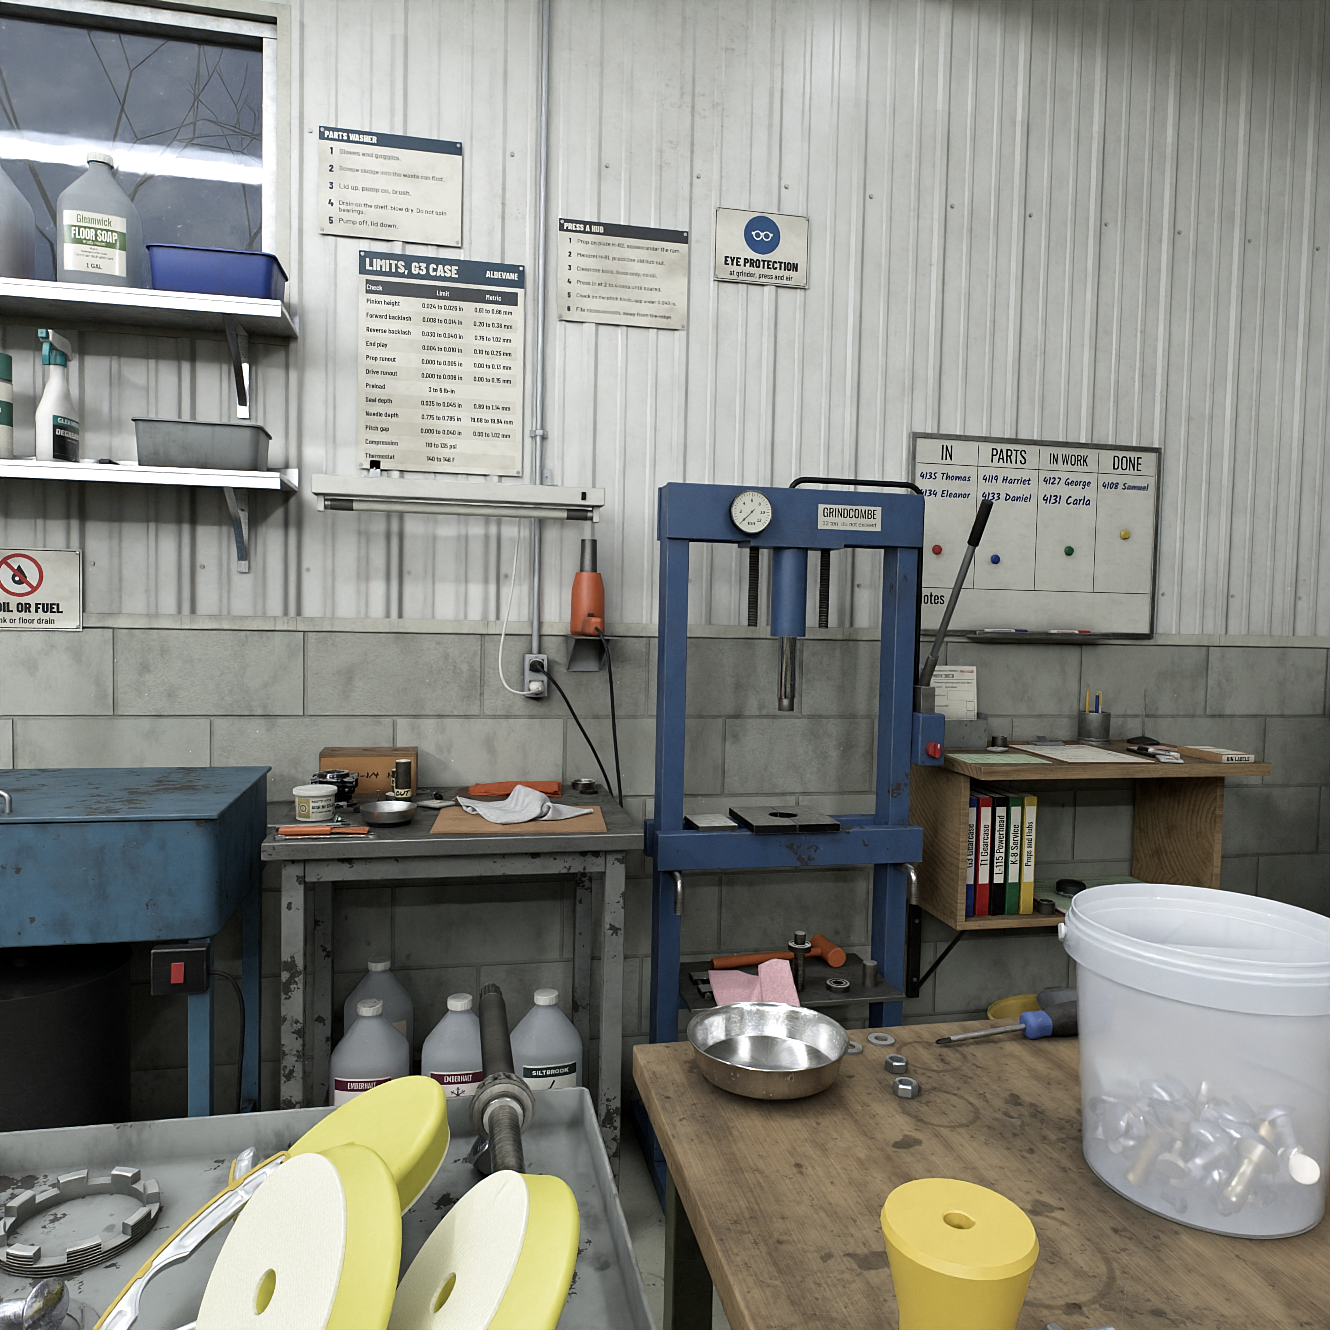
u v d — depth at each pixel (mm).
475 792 2266
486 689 2399
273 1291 517
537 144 2367
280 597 2296
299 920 1820
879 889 2337
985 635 2585
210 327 2194
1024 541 2665
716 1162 775
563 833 1903
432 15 2302
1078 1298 628
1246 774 2352
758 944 2577
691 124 2436
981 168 2608
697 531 2148
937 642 2233
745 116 2468
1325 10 2802
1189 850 2569
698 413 2481
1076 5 2642
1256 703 2859
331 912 2267
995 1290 459
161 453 2019
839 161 2526
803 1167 770
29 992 1773
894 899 2301
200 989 1718
